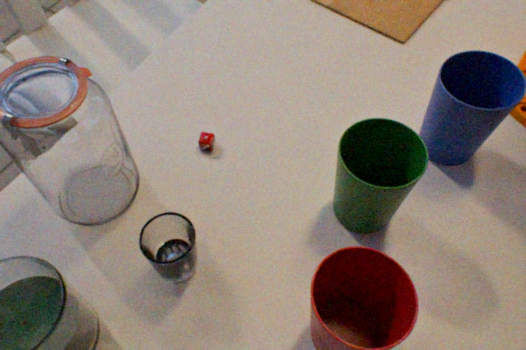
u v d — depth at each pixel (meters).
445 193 0.492
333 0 0.653
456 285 0.440
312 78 0.582
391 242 0.463
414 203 0.486
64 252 0.464
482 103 0.494
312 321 0.361
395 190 0.382
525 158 0.513
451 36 0.615
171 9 1.099
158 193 0.498
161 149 0.528
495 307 0.429
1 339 0.369
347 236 0.467
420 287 0.439
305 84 0.577
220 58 0.604
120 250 0.464
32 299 0.385
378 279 0.376
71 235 0.474
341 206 0.445
